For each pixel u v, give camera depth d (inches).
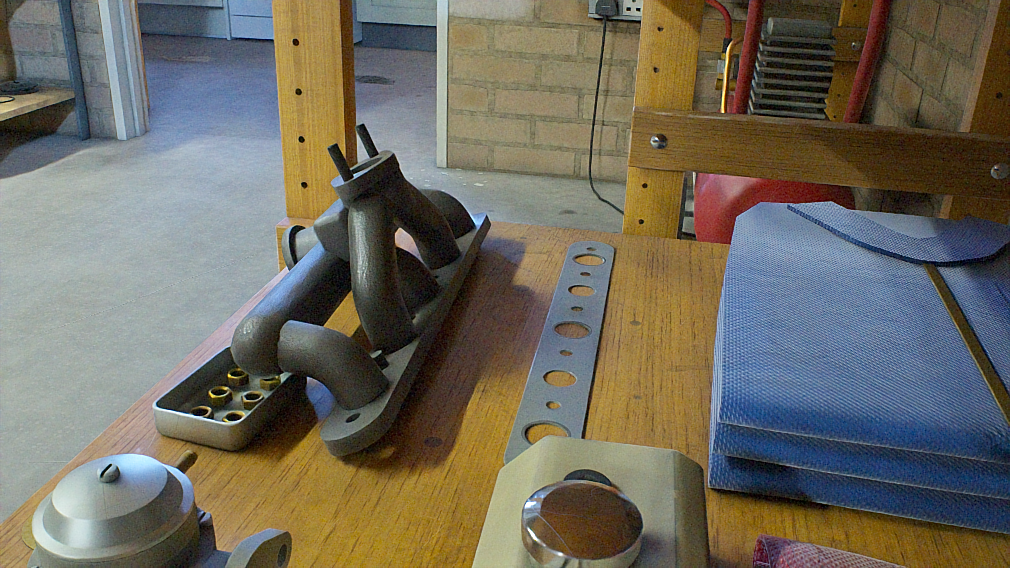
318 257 23.85
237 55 147.03
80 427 44.98
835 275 24.02
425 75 135.65
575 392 22.40
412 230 26.77
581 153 86.66
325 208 35.53
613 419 21.41
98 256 65.77
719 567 16.72
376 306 22.15
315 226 24.06
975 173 38.68
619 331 25.80
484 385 22.70
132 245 68.00
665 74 40.75
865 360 19.53
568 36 82.41
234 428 19.32
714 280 29.52
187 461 15.35
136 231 70.78
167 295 59.90
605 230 74.54
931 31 60.34
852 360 19.52
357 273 22.46
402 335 22.48
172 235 70.22
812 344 20.19
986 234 26.94
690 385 23.04
